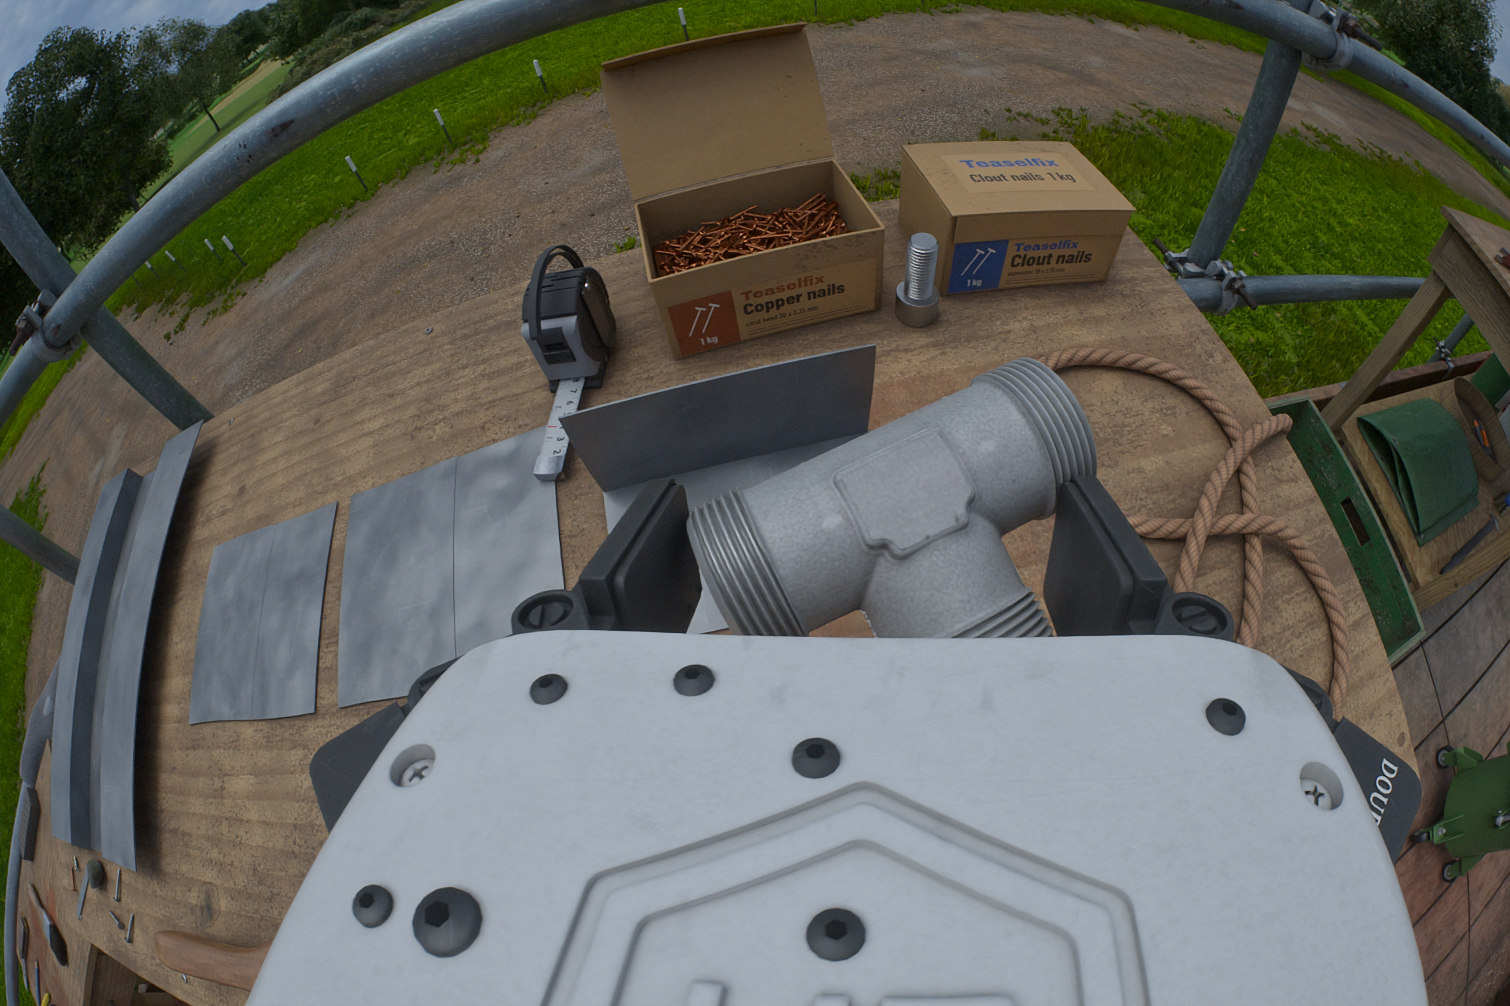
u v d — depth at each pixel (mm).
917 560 108
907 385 364
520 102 8556
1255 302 657
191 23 18702
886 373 370
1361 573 835
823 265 351
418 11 25684
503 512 347
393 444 390
